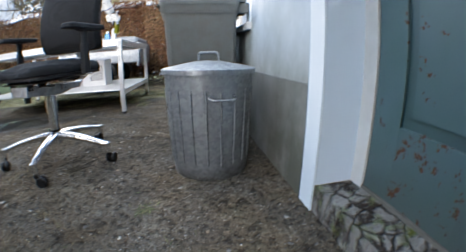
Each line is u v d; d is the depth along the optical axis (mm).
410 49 537
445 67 430
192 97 931
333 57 688
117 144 1449
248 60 1579
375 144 689
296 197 898
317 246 635
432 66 467
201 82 909
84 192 892
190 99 931
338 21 664
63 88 1111
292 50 912
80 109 2486
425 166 497
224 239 682
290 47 928
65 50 1205
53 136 1085
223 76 916
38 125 1847
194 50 1424
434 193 463
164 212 807
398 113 590
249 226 741
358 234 547
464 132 391
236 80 949
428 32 464
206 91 919
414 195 527
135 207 825
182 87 933
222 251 633
